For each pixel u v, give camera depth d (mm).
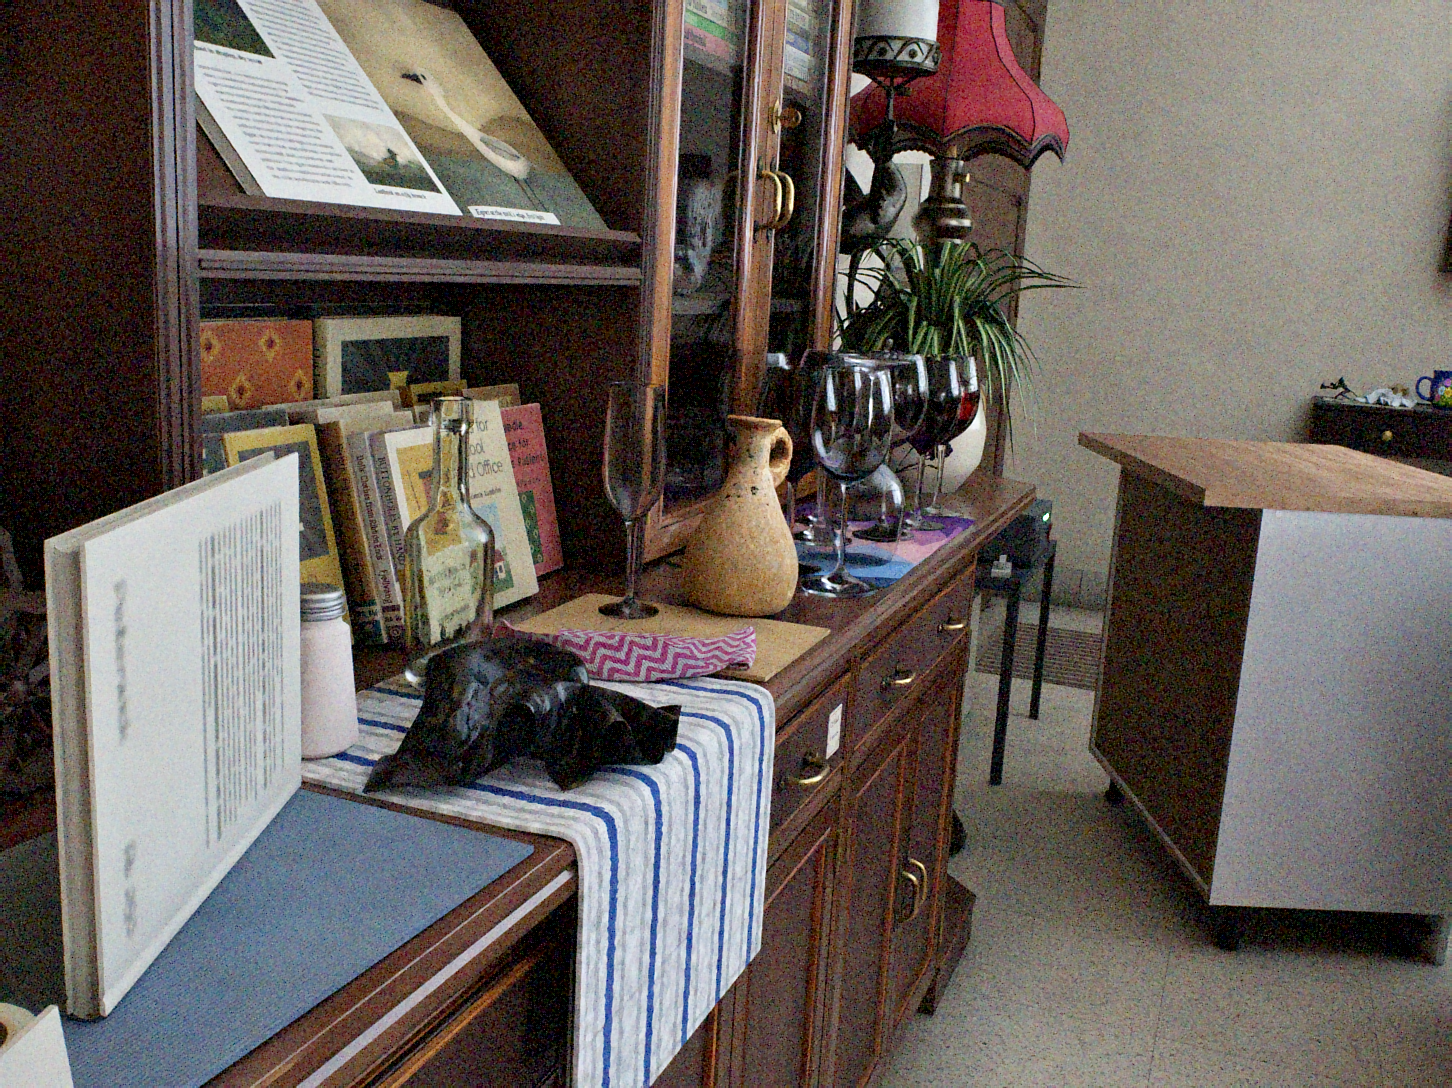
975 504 2068
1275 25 4524
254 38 1029
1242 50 4573
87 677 546
